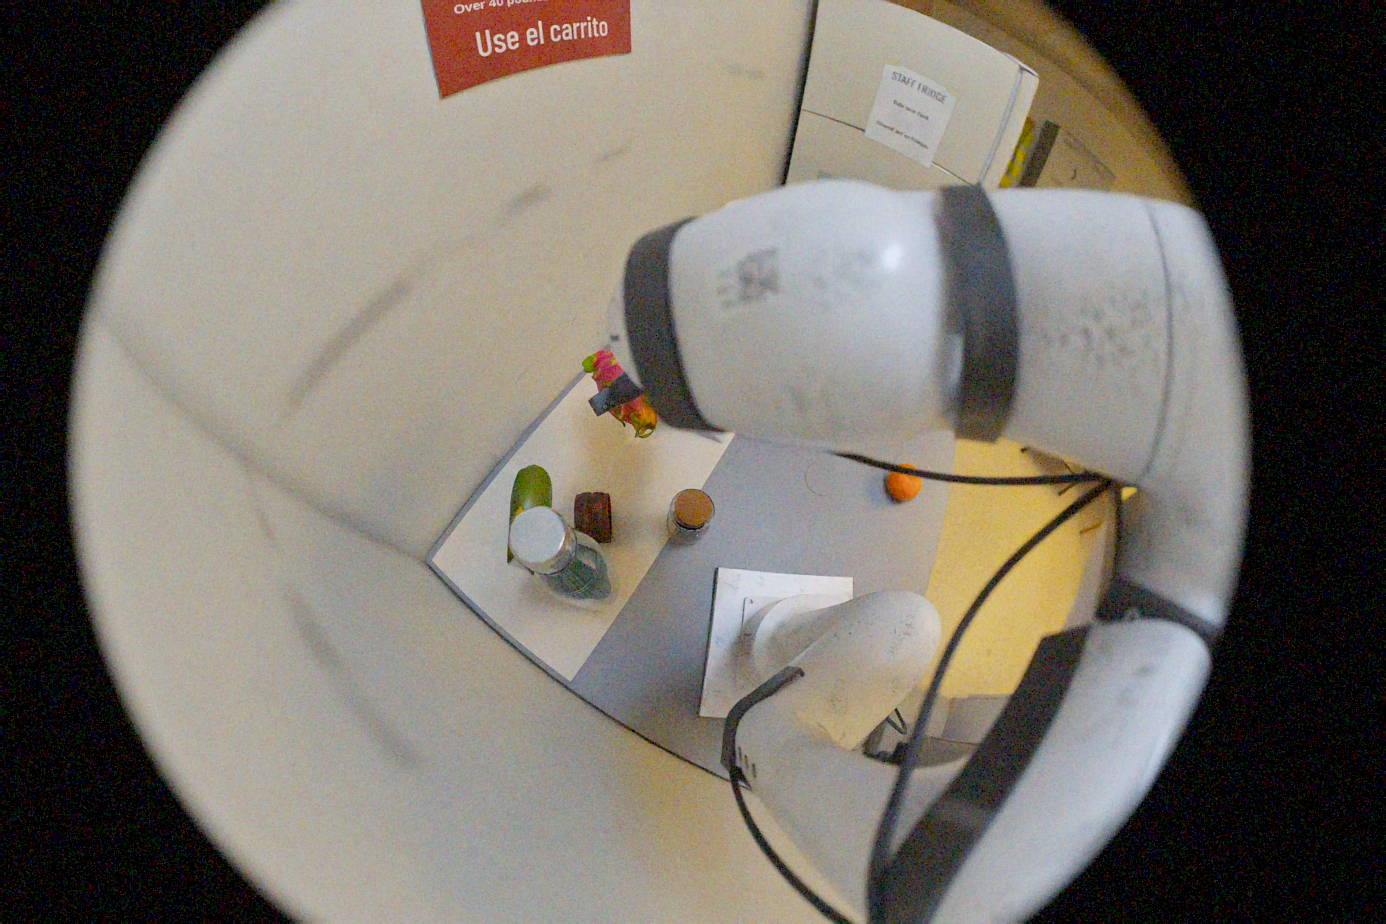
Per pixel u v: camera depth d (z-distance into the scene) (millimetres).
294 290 176
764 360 82
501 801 123
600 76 290
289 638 105
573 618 460
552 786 168
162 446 69
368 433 318
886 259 58
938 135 563
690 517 442
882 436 81
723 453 578
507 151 279
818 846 59
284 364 196
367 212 199
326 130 117
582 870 95
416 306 303
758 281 75
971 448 1445
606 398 319
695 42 341
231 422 159
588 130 342
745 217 80
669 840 160
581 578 302
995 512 1283
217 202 70
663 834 166
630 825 162
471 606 460
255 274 135
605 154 394
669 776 295
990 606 1081
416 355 334
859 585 479
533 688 341
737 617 450
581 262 495
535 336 499
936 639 181
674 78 377
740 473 563
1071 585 1054
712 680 411
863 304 61
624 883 96
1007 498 1314
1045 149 980
